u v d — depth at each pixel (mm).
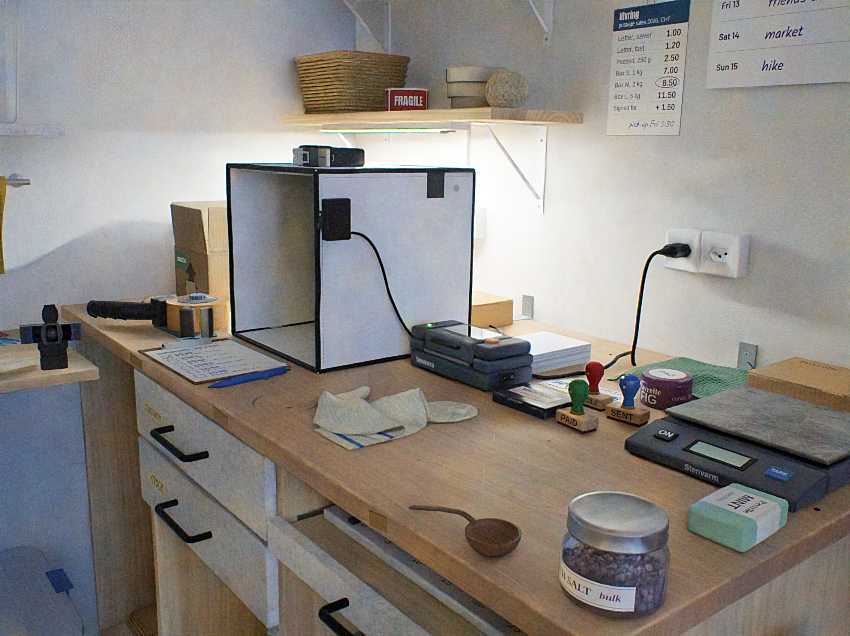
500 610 622
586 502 615
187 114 1753
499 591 621
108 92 1644
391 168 1198
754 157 1190
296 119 1799
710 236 1226
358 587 815
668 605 597
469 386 1135
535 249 1571
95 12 1603
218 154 1813
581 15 1415
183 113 1748
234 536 1048
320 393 1090
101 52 1623
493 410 1033
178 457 1077
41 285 1631
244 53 1809
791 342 1178
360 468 840
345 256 1173
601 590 573
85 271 1679
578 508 605
